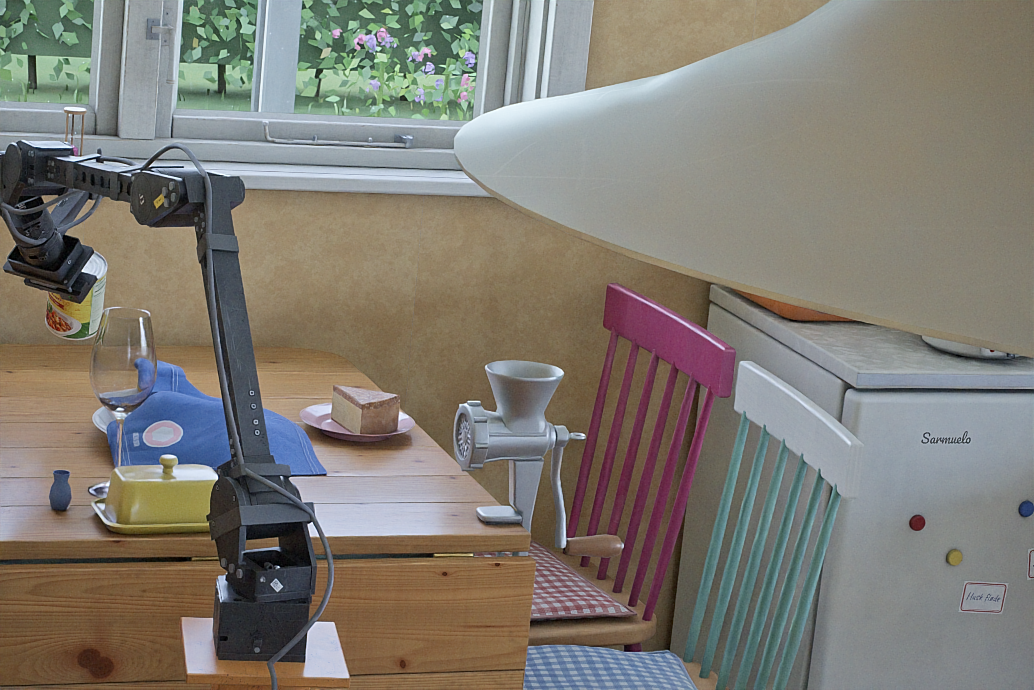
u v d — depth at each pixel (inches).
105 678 120.10
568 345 166.71
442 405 164.93
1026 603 155.23
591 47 162.09
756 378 141.14
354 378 152.56
